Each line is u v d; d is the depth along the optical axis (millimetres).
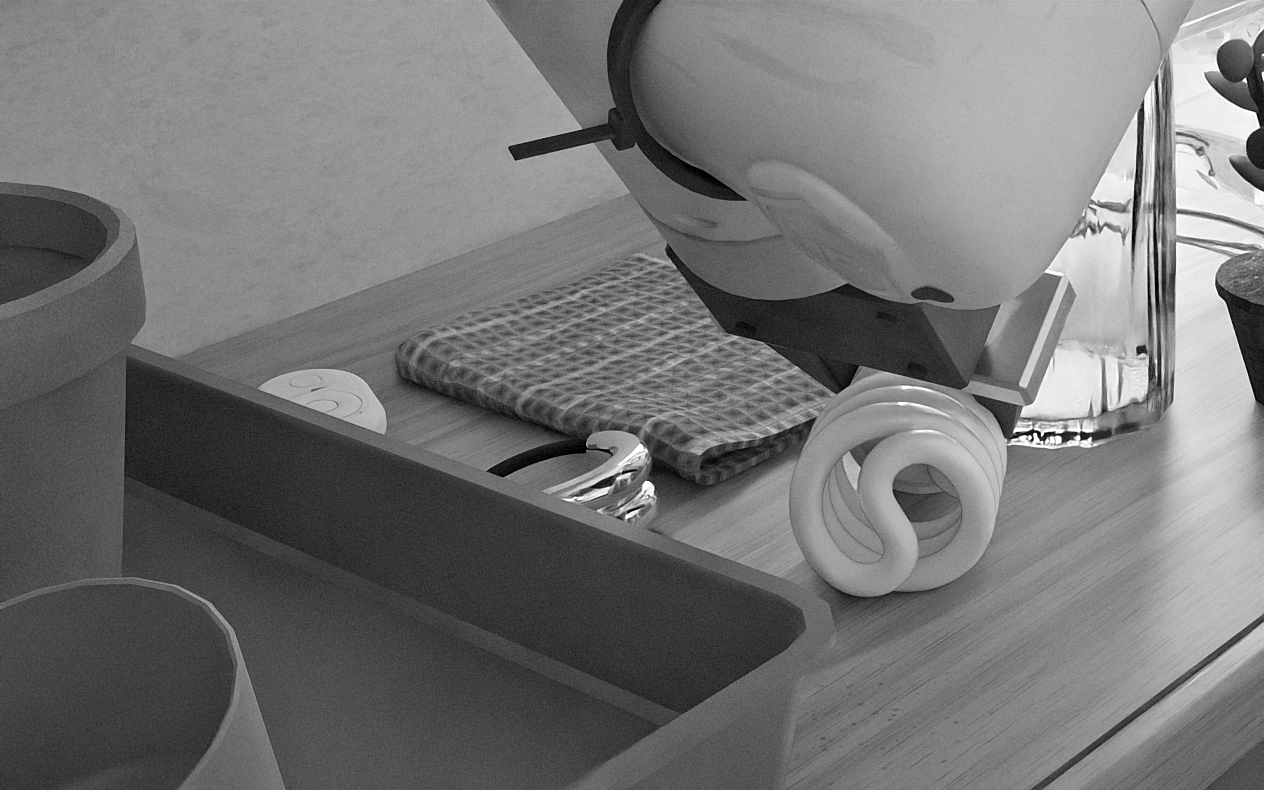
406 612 599
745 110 394
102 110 749
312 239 830
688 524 647
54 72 732
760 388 710
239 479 645
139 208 770
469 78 869
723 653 524
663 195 489
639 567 538
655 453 673
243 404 636
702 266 521
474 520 576
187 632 465
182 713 483
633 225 909
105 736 489
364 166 840
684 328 763
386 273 862
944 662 565
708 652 527
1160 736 529
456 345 751
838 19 381
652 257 833
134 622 471
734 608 518
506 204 901
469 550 580
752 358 734
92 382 536
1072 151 387
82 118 744
